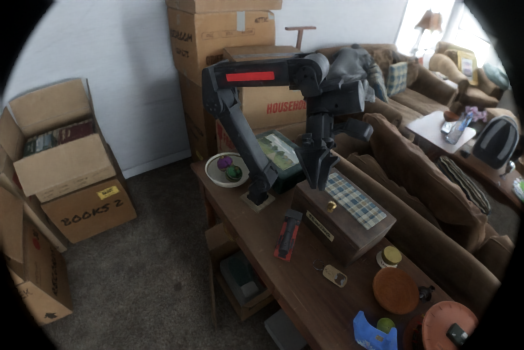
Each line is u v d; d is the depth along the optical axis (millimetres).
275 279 593
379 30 2562
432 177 750
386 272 582
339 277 604
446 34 3575
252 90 1041
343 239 588
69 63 1183
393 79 2234
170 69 1562
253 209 752
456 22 3321
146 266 1346
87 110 1328
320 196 662
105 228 1476
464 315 443
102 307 1147
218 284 1306
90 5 1072
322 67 424
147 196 1745
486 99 2773
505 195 1446
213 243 1145
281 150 857
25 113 1111
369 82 1909
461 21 3283
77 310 1111
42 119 1191
